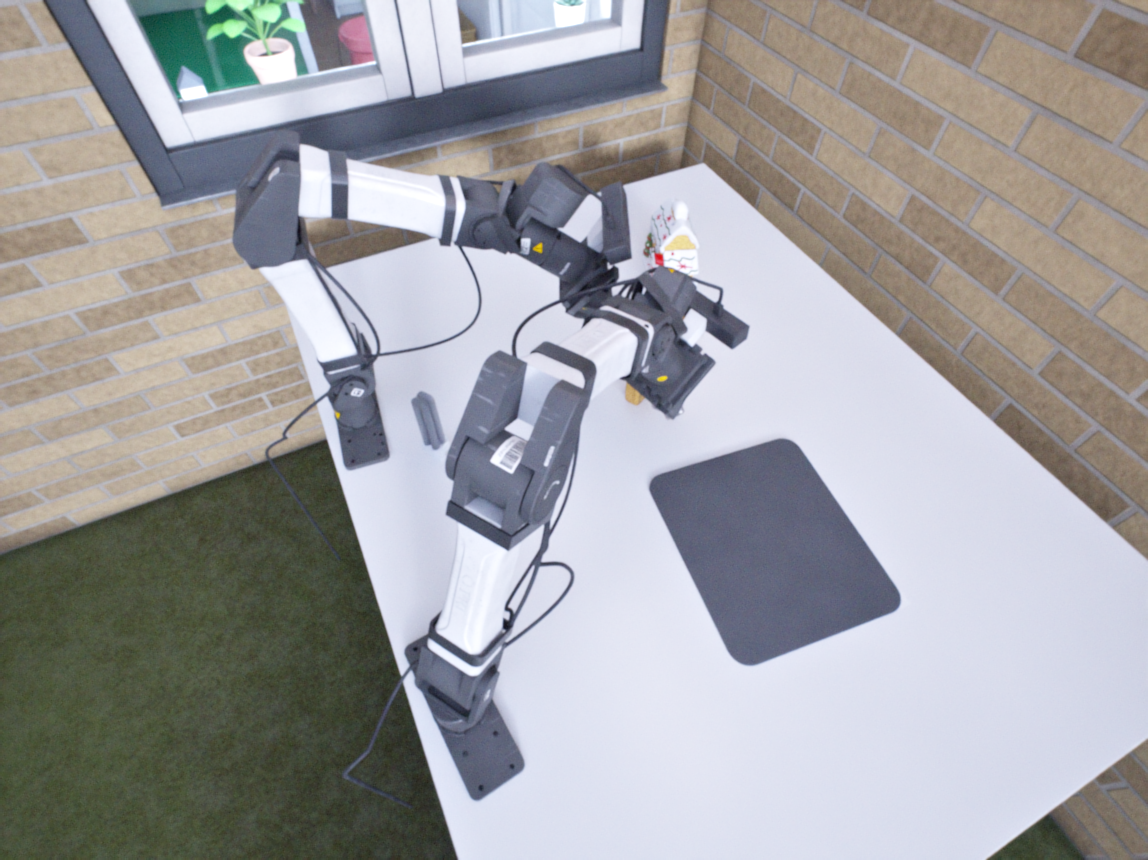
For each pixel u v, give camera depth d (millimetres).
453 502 540
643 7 1388
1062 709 750
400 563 857
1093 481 997
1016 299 1006
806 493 925
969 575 853
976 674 774
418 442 979
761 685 764
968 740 729
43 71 991
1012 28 876
